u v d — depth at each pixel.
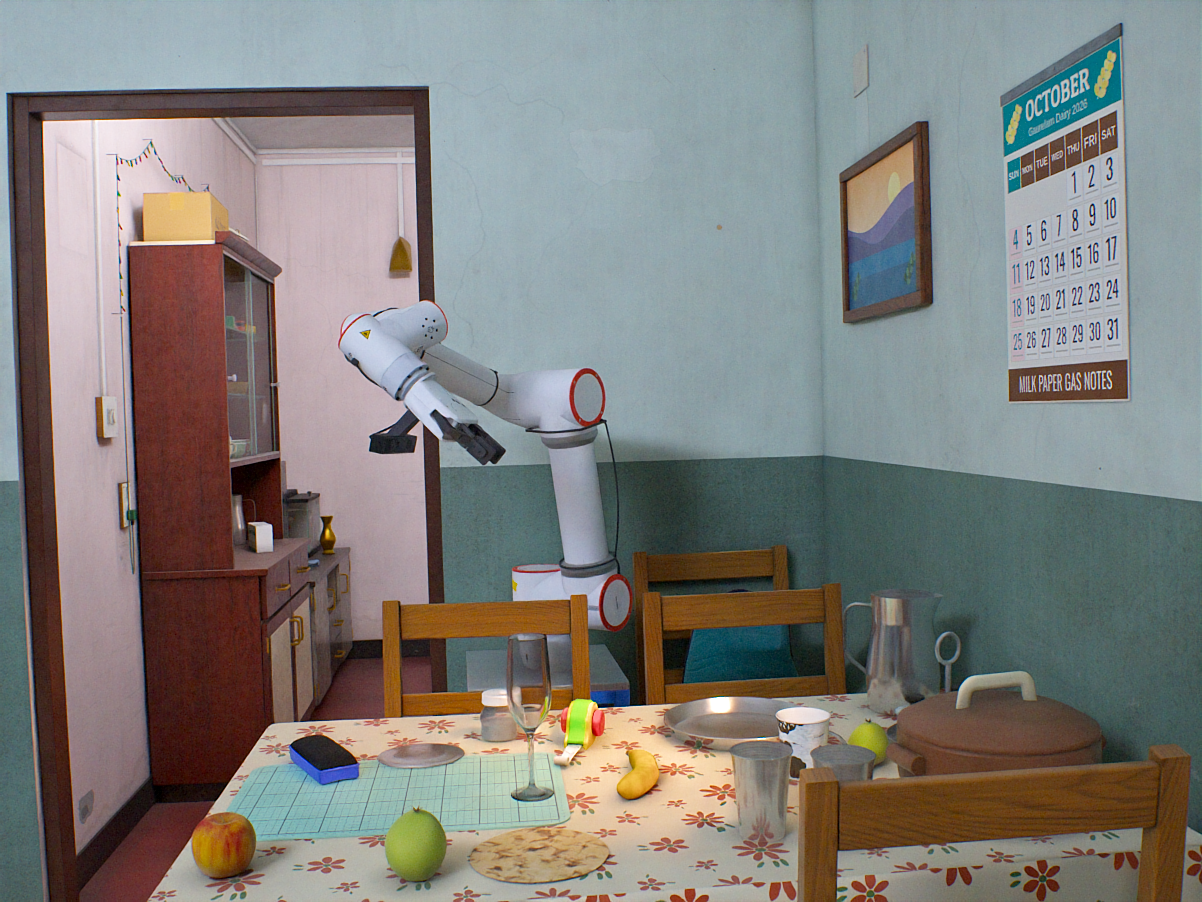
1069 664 1.593
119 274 3.424
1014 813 1.027
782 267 2.736
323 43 2.616
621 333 2.705
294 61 2.611
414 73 2.638
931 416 2.076
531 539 2.701
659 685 2.054
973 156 1.856
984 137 1.812
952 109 1.931
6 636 2.592
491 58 2.654
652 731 1.767
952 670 2.010
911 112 2.118
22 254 2.596
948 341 1.988
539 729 1.796
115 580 3.391
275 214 5.730
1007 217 1.736
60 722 2.680
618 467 2.715
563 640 2.337
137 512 3.632
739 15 2.706
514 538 2.697
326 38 2.616
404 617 2.055
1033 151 1.644
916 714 1.398
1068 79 1.534
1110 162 1.439
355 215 5.768
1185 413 1.305
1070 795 1.029
